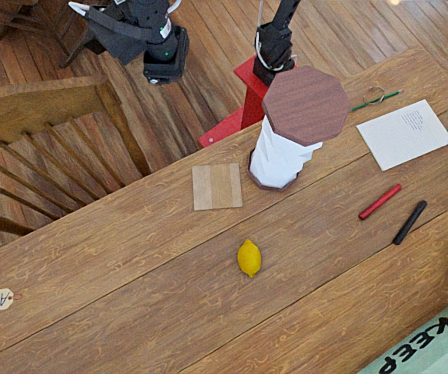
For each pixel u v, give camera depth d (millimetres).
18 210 1396
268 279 607
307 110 411
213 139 1499
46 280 600
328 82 425
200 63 1644
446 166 682
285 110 411
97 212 641
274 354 568
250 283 604
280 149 468
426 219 647
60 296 592
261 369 560
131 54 457
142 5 386
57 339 570
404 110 718
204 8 1754
